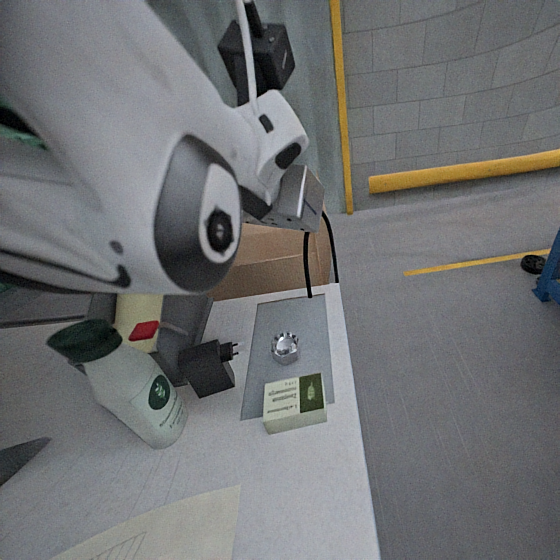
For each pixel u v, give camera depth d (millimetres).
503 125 2733
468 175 2896
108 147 202
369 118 2536
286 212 371
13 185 228
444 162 2848
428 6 2218
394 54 2312
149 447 448
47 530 405
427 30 2276
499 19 2340
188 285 242
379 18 2197
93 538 388
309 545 351
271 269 705
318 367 527
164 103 216
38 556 391
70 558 382
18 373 571
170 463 428
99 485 423
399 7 2191
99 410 500
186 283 239
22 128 251
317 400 440
